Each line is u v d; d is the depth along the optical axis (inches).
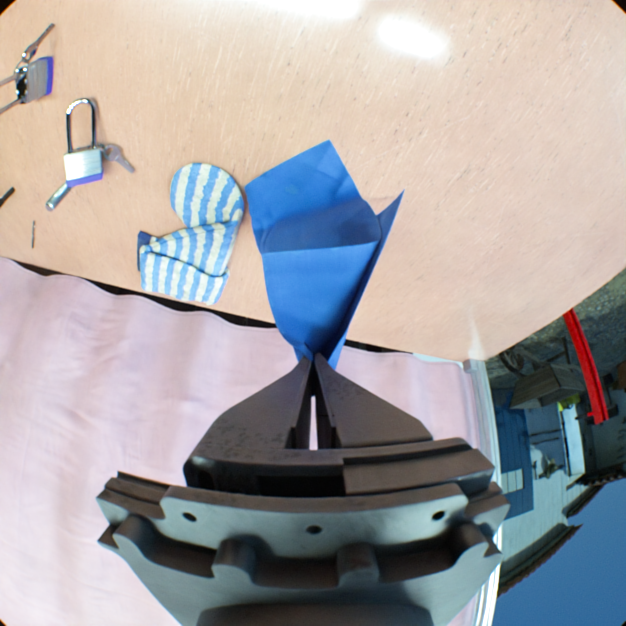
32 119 4.71
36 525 6.28
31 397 9.63
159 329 16.36
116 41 3.65
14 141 5.09
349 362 20.05
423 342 19.50
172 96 6.01
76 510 8.20
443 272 12.84
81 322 13.85
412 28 4.07
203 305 16.82
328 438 2.48
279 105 6.68
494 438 18.13
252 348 18.04
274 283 4.56
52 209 6.53
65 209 9.39
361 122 7.06
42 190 8.01
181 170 8.42
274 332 18.68
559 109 4.60
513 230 9.80
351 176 8.90
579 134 4.97
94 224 10.56
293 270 4.67
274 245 8.38
